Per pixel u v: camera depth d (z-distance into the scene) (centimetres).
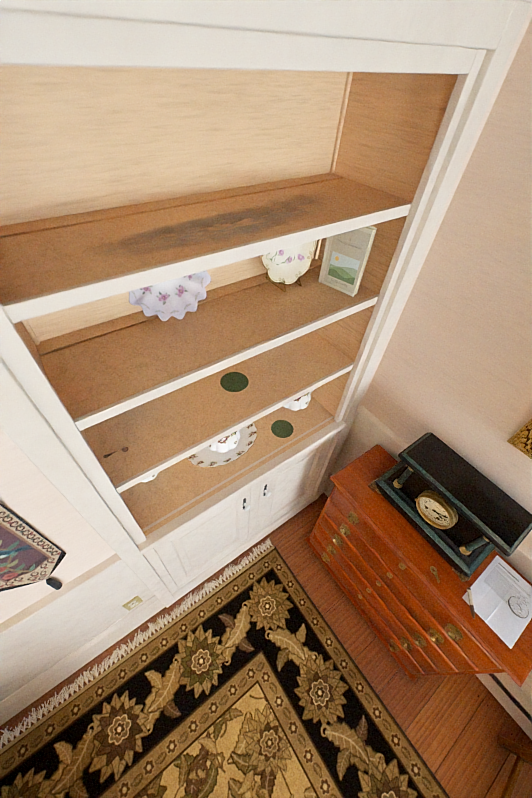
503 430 103.4
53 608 104.9
